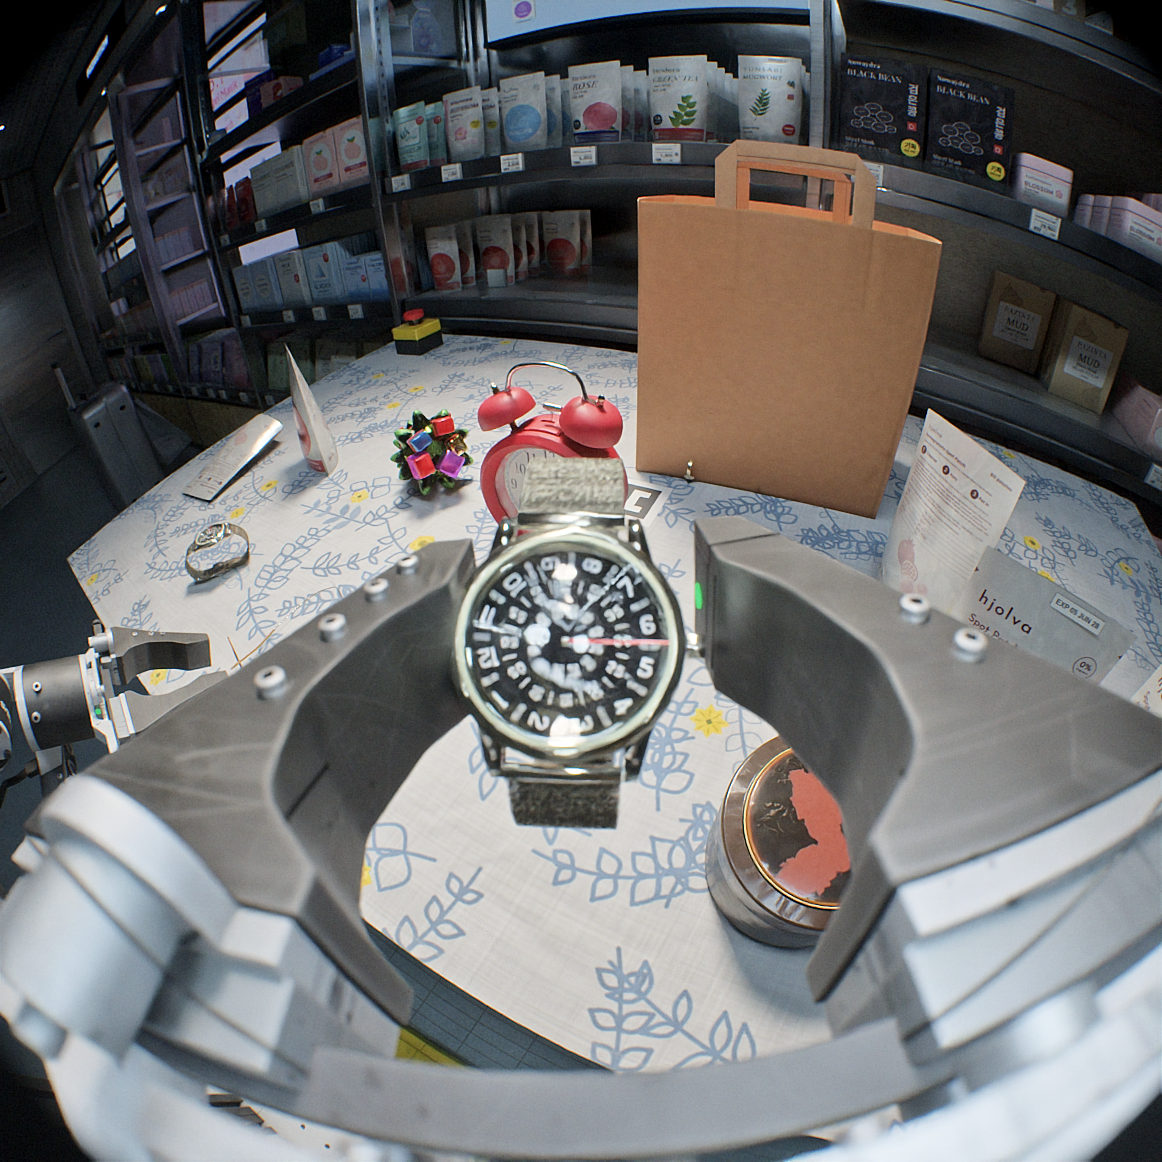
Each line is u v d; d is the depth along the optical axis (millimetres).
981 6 252
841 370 397
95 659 245
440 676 82
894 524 382
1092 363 571
